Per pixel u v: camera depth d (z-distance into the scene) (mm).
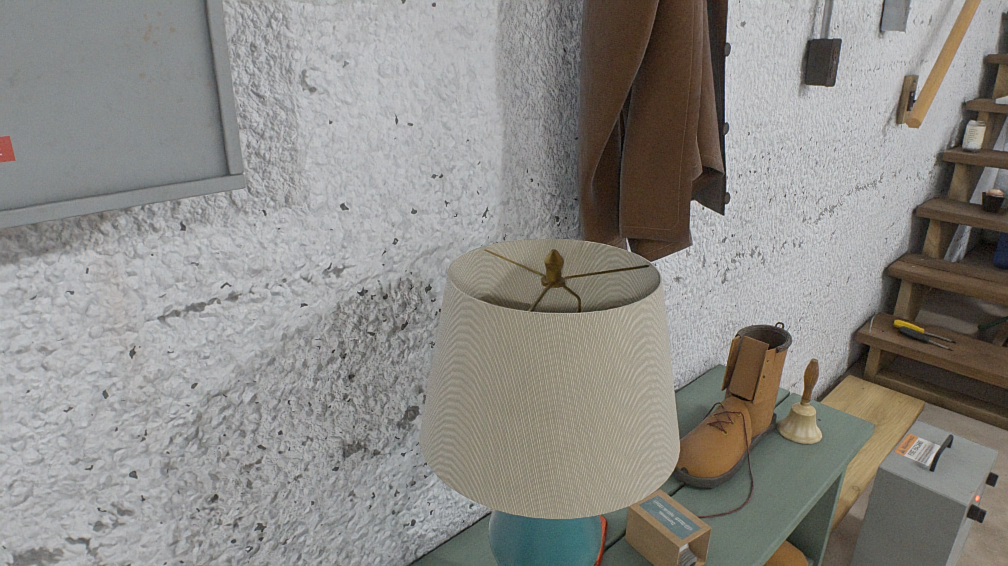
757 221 1435
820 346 2005
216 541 678
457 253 824
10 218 389
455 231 807
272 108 603
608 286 769
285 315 676
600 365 570
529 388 572
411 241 761
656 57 763
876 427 1905
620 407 585
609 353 571
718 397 1316
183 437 633
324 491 763
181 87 445
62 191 411
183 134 455
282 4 584
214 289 614
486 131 800
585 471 585
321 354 719
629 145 815
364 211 707
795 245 1618
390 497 845
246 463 686
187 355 613
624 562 898
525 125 845
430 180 757
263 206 624
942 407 2067
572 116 904
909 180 2270
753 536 942
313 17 608
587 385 570
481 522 975
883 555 1309
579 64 888
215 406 646
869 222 2025
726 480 1051
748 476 1075
